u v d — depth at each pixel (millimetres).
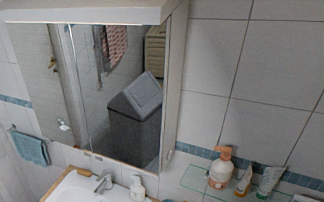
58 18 861
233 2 703
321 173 839
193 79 915
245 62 778
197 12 774
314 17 619
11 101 1790
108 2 753
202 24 787
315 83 701
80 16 805
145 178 1436
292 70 716
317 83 698
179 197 1360
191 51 859
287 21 657
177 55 831
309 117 764
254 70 776
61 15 846
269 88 781
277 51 710
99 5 757
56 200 1667
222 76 847
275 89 773
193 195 1286
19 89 1638
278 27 676
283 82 748
